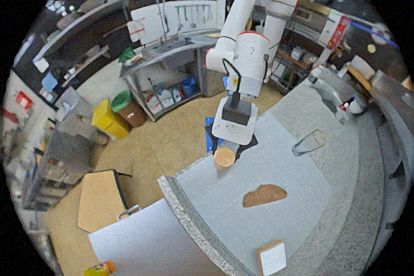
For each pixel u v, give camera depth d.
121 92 1.114
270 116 0.448
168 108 1.473
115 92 1.153
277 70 1.511
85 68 0.594
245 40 0.149
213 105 1.629
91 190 0.649
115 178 0.757
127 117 1.192
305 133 0.401
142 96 1.500
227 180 0.324
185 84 1.582
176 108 1.624
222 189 0.311
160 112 1.443
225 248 0.211
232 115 0.141
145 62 0.776
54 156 0.404
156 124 1.486
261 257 0.152
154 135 1.394
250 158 0.357
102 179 0.733
